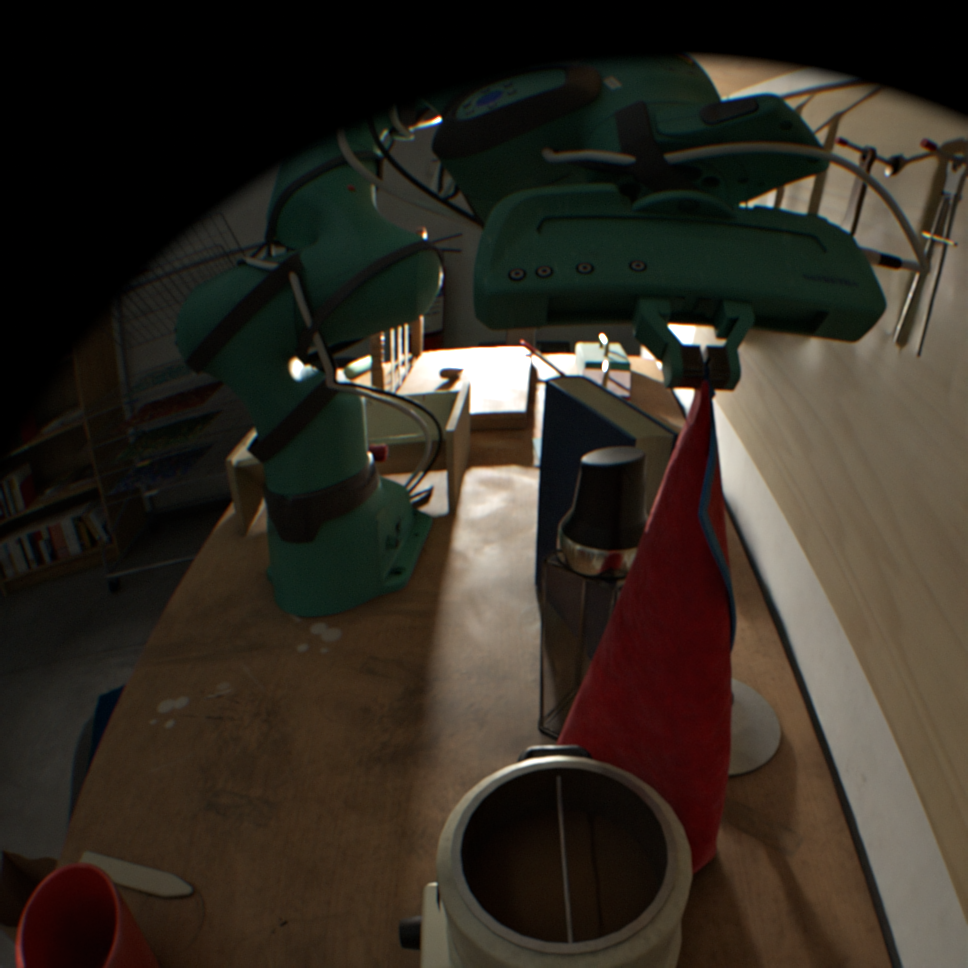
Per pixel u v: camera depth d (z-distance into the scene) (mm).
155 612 1900
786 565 701
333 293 383
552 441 542
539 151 240
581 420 487
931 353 340
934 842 458
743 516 828
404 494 680
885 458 423
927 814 418
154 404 1629
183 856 454
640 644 365
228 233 1325
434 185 333
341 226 358
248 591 650
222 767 509
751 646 682
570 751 434
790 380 565
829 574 537
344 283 380
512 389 983
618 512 405
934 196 276
